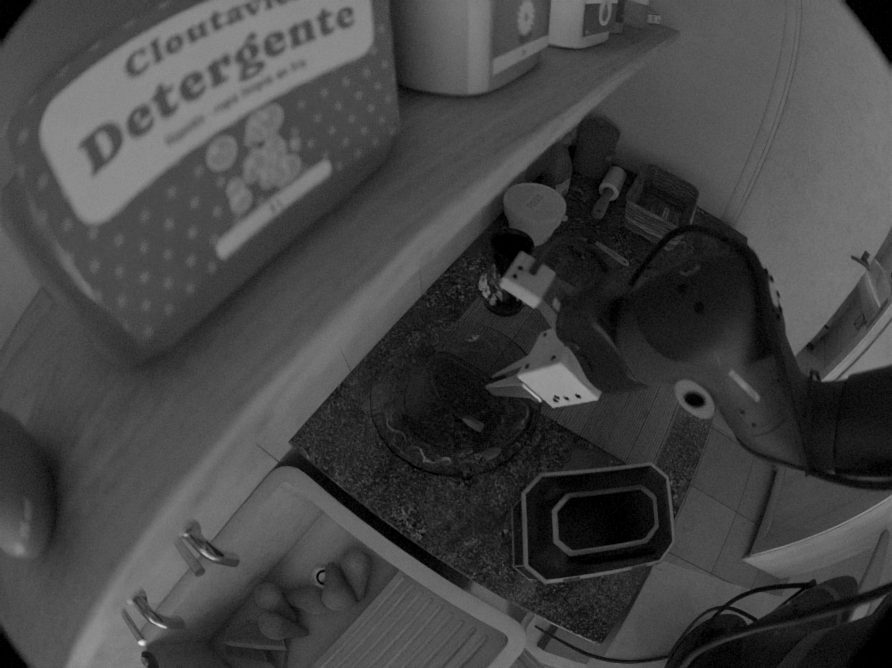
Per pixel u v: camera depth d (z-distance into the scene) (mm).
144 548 111
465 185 203
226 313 164
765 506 1259
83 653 69
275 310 163
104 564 99
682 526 1288
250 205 145
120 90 71
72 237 82
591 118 921
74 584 88
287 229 171
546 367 384
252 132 126
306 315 161
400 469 609
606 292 310
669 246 827
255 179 140
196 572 311
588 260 828
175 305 136
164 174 104
